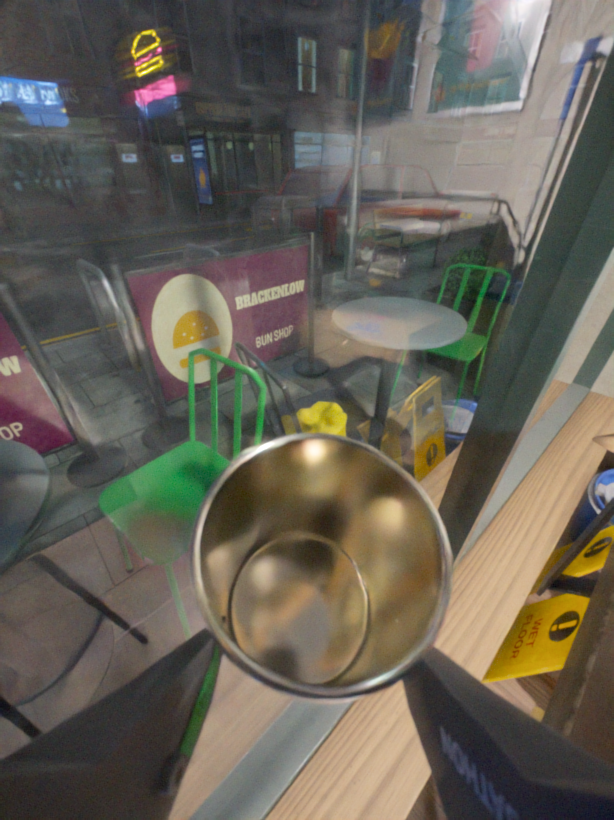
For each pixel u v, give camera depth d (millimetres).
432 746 78
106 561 1337
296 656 135
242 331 2022
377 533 128
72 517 1511
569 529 1428
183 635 1120
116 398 2306
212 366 1049
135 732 61
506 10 4823
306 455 114
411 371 2560
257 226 3541
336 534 157
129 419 2107
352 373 2546
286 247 1962
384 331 1370
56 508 1553
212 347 1926
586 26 5010
